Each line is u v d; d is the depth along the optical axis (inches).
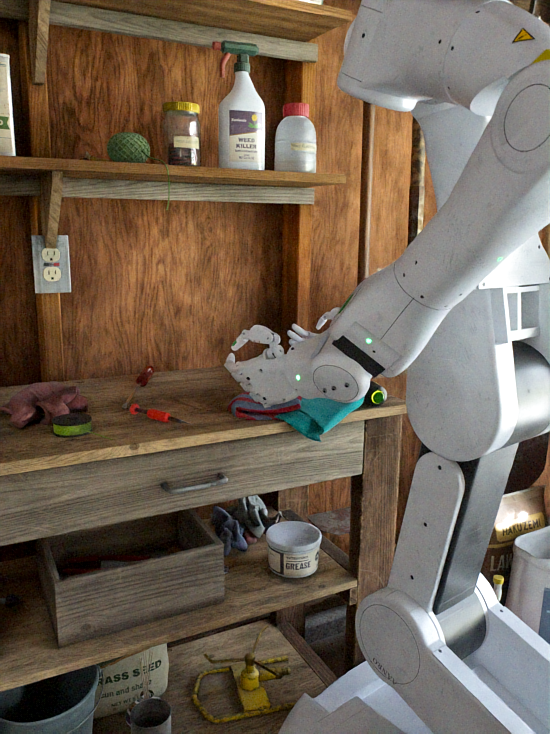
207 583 46.02
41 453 36.97
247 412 45.01
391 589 40.90
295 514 61.53
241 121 51.26
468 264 23.80
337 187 66.42
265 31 54.19
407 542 39.62
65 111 53.05
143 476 40.00
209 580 46.05
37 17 43.56
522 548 67.27
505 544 68.47
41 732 42.72
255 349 65.78
